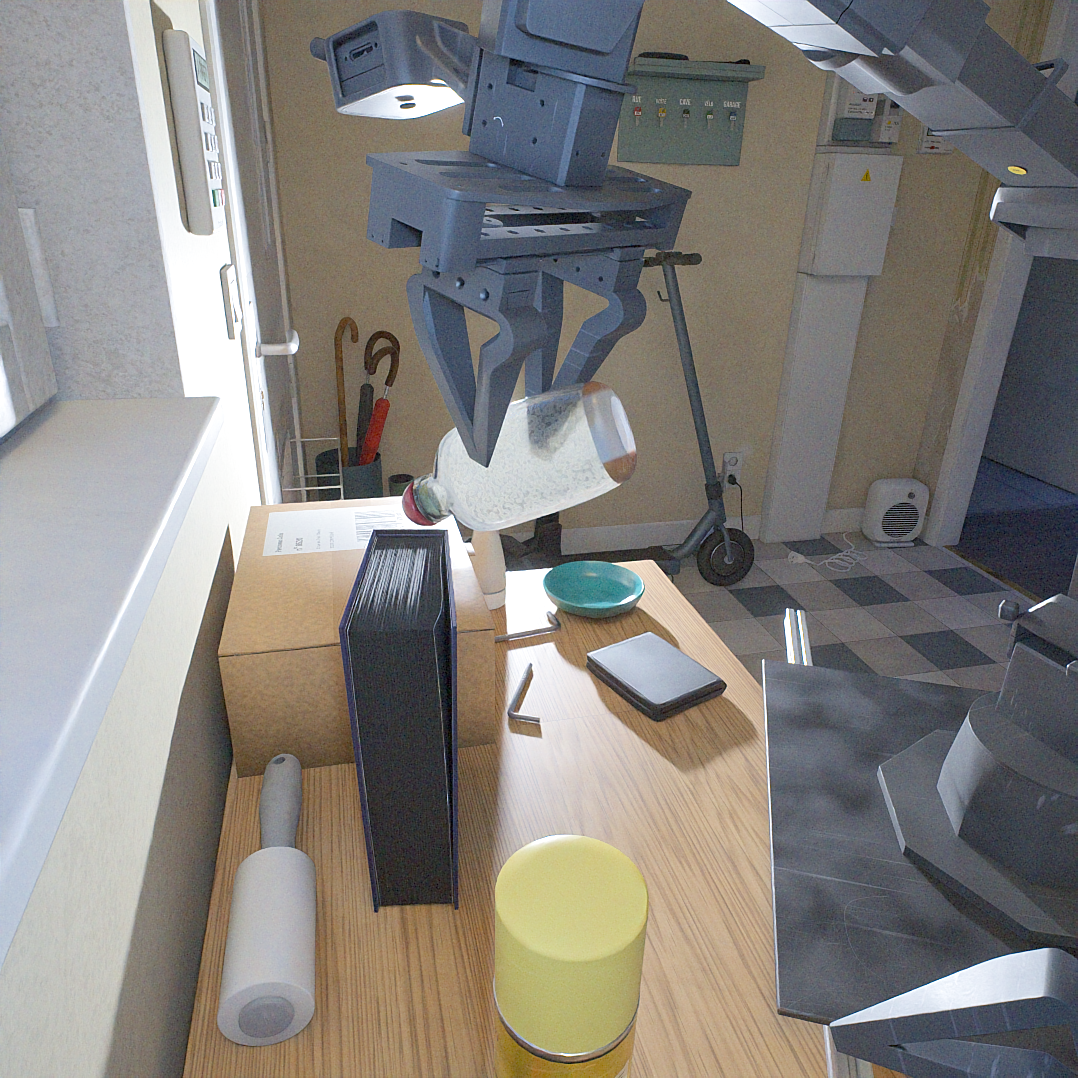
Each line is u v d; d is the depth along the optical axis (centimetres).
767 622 260.8
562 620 90.7
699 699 76.2
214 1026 46.5
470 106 29.3
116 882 39.7
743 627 257.4
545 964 27.3
